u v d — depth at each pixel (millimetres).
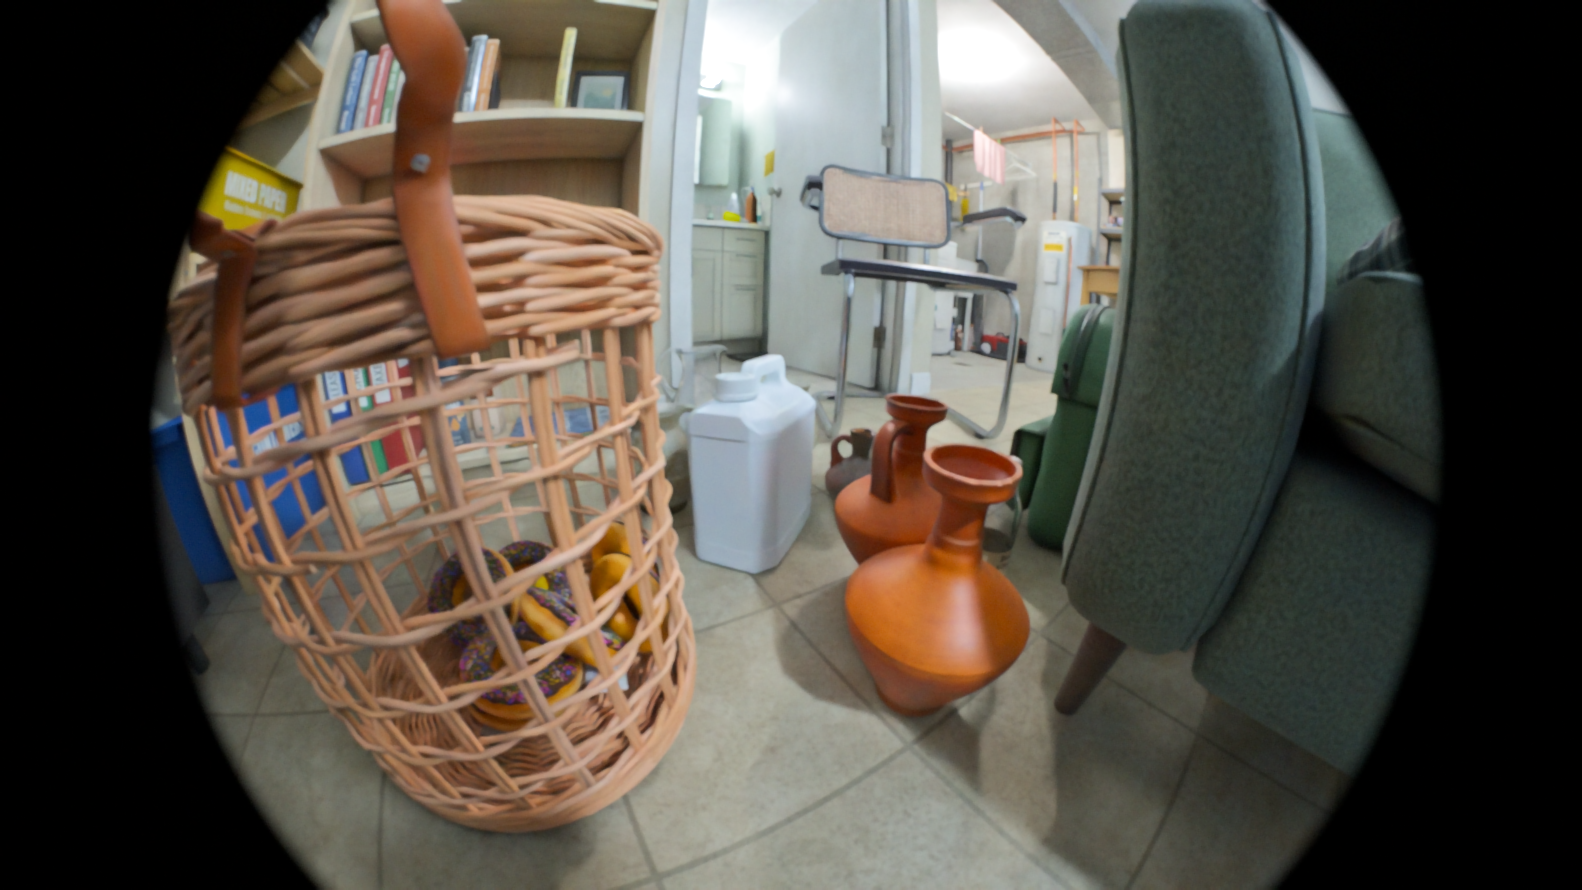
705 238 2185
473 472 656
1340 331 83
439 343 100
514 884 138
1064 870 159
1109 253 2465
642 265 199
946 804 233
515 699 213
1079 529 238
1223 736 210
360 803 132
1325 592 94
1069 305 2548
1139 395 184
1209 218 122
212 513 191
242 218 192
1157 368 170
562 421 401
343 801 123
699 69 801
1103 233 2353
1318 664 90
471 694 136
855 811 235
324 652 90
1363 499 79
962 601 268
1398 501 64
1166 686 294
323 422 82
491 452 385
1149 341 172
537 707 163
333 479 87
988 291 973
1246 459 132
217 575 216
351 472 488
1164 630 176
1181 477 165
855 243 1545
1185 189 128
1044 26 1189
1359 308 65
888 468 415
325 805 108
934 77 1190
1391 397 52
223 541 208
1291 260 92
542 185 724
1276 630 119
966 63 1936
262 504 70
